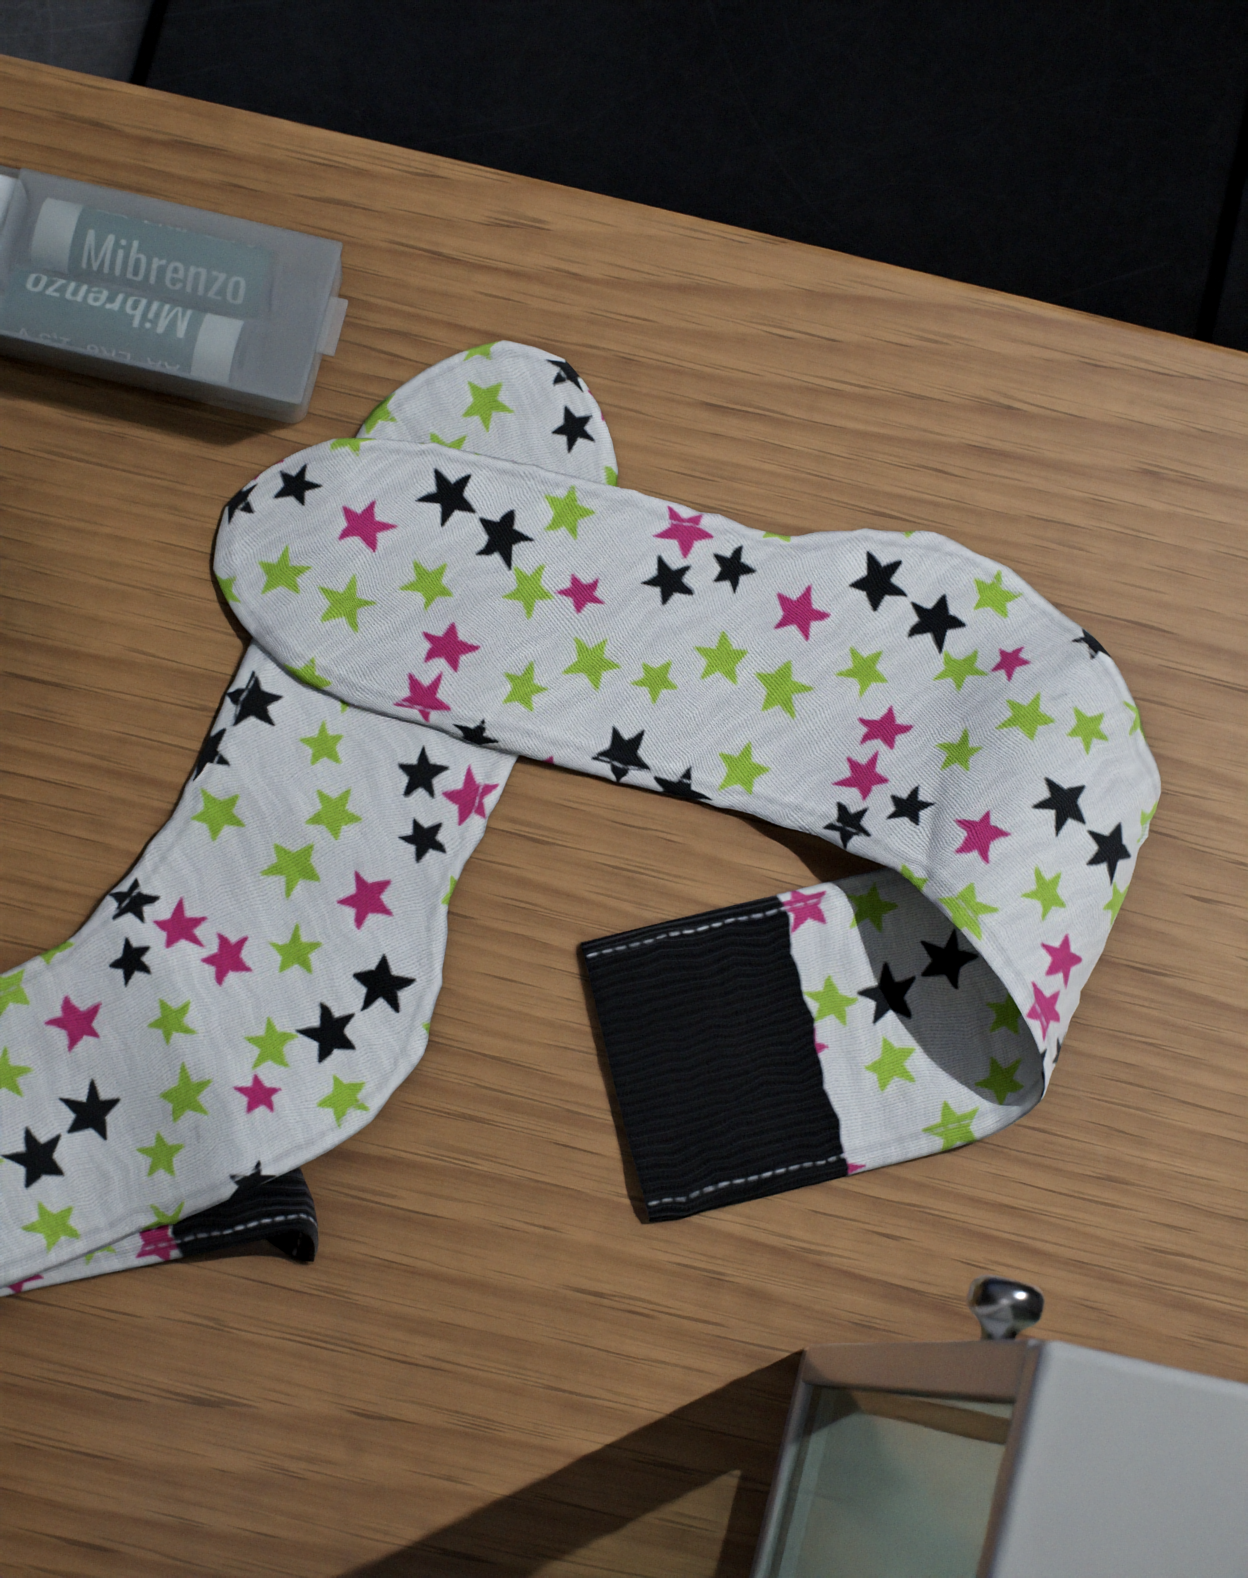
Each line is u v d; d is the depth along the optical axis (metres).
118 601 0.754
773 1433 0.735
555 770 0.753
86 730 0.750
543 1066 0.744
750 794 0.752
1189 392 0.772
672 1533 0.732
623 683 0.754
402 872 0.746
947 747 0.747
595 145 1.606
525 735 0.750
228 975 0.739
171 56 1.603
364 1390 0.733
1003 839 0.734
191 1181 0.728
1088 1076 0.749
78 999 0.737
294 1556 0.727
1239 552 0.767
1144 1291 0.743
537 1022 0.746
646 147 1.607
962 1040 0.747
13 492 0.757
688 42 1.615
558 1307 0.737
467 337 0.766
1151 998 0.752
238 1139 0.728
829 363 0.769
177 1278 0.735
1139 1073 0.750
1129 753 0.747
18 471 0.758
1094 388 0.771
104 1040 0.735
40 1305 0.733
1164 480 0.769
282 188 0.769
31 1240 0.727
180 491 0.759
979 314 0.772
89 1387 0.731
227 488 0.759
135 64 1.602
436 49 1.609
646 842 0.752
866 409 0.768
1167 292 1.608
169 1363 0.732
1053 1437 0.440
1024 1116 0.747
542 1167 0.741
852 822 0.746
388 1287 0.736
